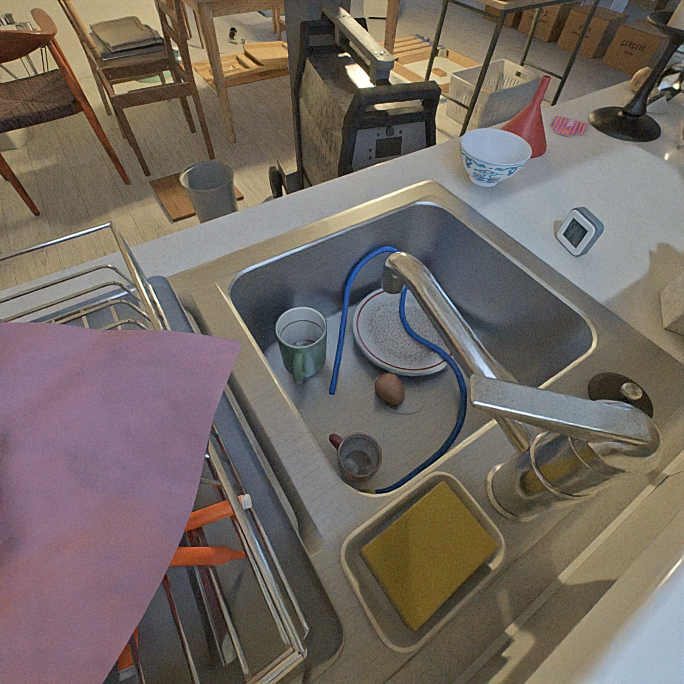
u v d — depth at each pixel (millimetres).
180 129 2539
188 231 561
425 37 3712
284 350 564
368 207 605
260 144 2455
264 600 294
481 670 272
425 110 1050
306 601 294
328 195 626
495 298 600
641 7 4720
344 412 589
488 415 593
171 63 2180
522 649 258
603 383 415
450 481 336
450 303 314
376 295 700
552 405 211
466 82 2489
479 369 298
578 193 652
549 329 537
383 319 681
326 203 613
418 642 266
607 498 353
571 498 257
